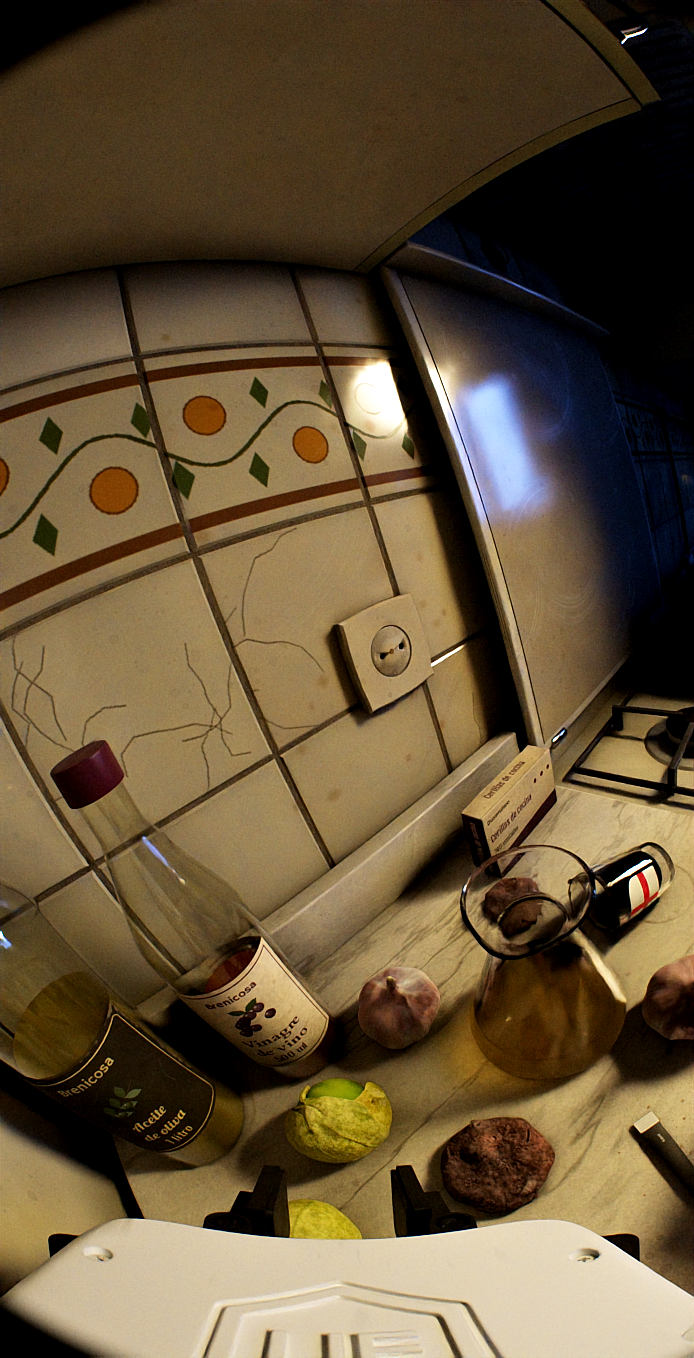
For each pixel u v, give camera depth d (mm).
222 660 270
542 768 388
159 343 208
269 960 198
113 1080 121
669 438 938
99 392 191
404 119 108
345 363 304
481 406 380
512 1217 102
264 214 178
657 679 582
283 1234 56
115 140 61
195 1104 153
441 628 399
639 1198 89
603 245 454
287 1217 67
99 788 153
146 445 219
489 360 389
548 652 460
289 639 301
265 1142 166
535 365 449
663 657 668
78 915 207
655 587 707
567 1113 153
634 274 554
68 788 146
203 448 244
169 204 133
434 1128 166
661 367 774
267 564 285
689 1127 115
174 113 61
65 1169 101
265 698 293
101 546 212
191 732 259
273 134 102
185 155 96
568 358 510
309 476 298
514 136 125
